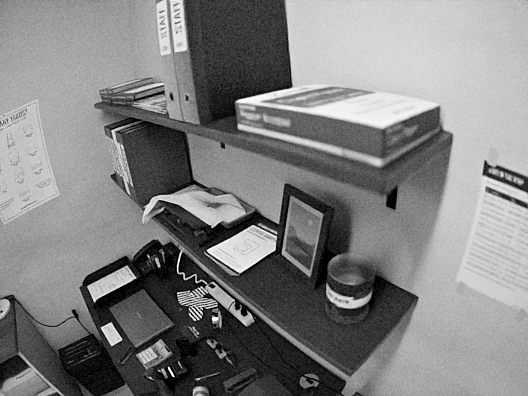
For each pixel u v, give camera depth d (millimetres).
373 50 534
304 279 763
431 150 414
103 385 1629
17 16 940
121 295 1578
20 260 1340
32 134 1221
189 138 1270
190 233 980
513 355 477
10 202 1221
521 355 462
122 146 1121
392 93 548
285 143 463
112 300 1545
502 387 517
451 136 473
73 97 1326
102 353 1566
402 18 449
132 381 1100
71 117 1360
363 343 588
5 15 912
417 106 427
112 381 1676
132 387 1071
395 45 492
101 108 1240
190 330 1350
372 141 354
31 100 1149
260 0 584
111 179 1642
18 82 1056
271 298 735
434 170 543
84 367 1486
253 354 1232
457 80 427
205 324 1401
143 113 827
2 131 1079
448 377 657
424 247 624
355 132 368
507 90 355
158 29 595
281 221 814
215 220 1004
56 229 1484
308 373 1125
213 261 876
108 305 1521
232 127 569
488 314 519
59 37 1116
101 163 1570
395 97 487
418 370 750
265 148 474
